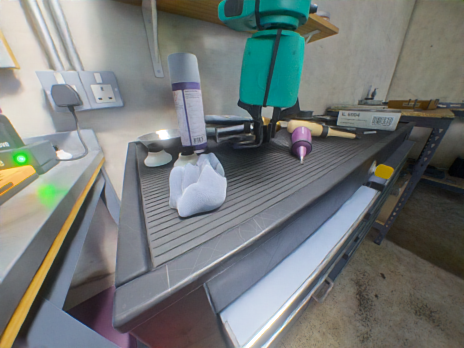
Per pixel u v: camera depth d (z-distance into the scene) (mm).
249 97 248
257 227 106
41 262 112
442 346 514
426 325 576
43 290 118
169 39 405
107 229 487
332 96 1035
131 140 444
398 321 601
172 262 83
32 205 154
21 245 104
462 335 532
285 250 145
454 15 1260
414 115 673
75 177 222
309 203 130
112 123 401
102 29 321
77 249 184
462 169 1308
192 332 99
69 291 475
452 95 1423
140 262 83
